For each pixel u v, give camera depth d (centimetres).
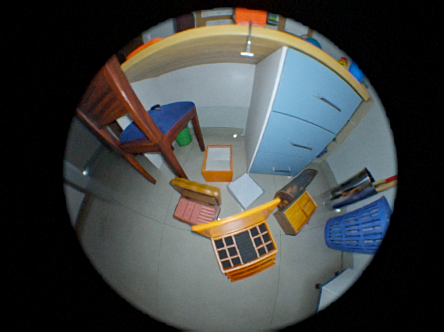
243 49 14.2
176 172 41.4
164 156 31.8
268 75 21.0
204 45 10.7
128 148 28.0
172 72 37.3
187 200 49.9
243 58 24.7
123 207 45.7
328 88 11.6
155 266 28.1
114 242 26.6
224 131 94.9
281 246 40.4
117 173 64.4
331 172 63.5
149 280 20.3
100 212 35.0
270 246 31.3
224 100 62.8
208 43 9.9
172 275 27.3
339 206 40.1
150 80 32.8
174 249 37.6
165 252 35.4
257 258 27.5
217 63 36.1
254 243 32.5
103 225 29.8
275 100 21.5
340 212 45.1
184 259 35.0
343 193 36.6
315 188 62.6
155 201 53.5
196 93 56.6
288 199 35.0
